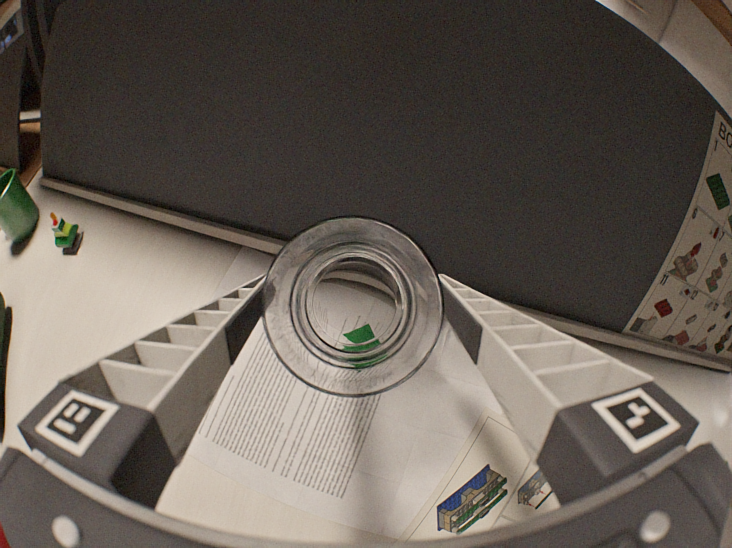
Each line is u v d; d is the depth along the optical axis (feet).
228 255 1.057
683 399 0.944
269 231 1.047
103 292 0.911
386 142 0.855
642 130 0.676
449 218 0.936
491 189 0.872
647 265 0.880
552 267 0.955
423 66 0.735
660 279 0.890
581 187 0.814
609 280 0.938
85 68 0.778
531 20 0.609
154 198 1.049
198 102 0.851
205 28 0.721
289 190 0.966
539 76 0.687
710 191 0.676
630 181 0.764
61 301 0.852
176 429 0.201
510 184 0.854
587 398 0.254
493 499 0.753
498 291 1.029
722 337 0.941
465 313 0.396
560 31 0.604
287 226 1.028
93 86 0.824
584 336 1.028
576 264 0.934
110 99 0.855
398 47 0.717
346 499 0.732
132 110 0.876
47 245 0.949
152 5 0.661
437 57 0.716
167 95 0.843
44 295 0.842
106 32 0.700
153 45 0.747
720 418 0.874
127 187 1.042
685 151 0.653
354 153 0.883
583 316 1.025
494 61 0.694
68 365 0.749
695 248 0.795
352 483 0.758
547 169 0.811
